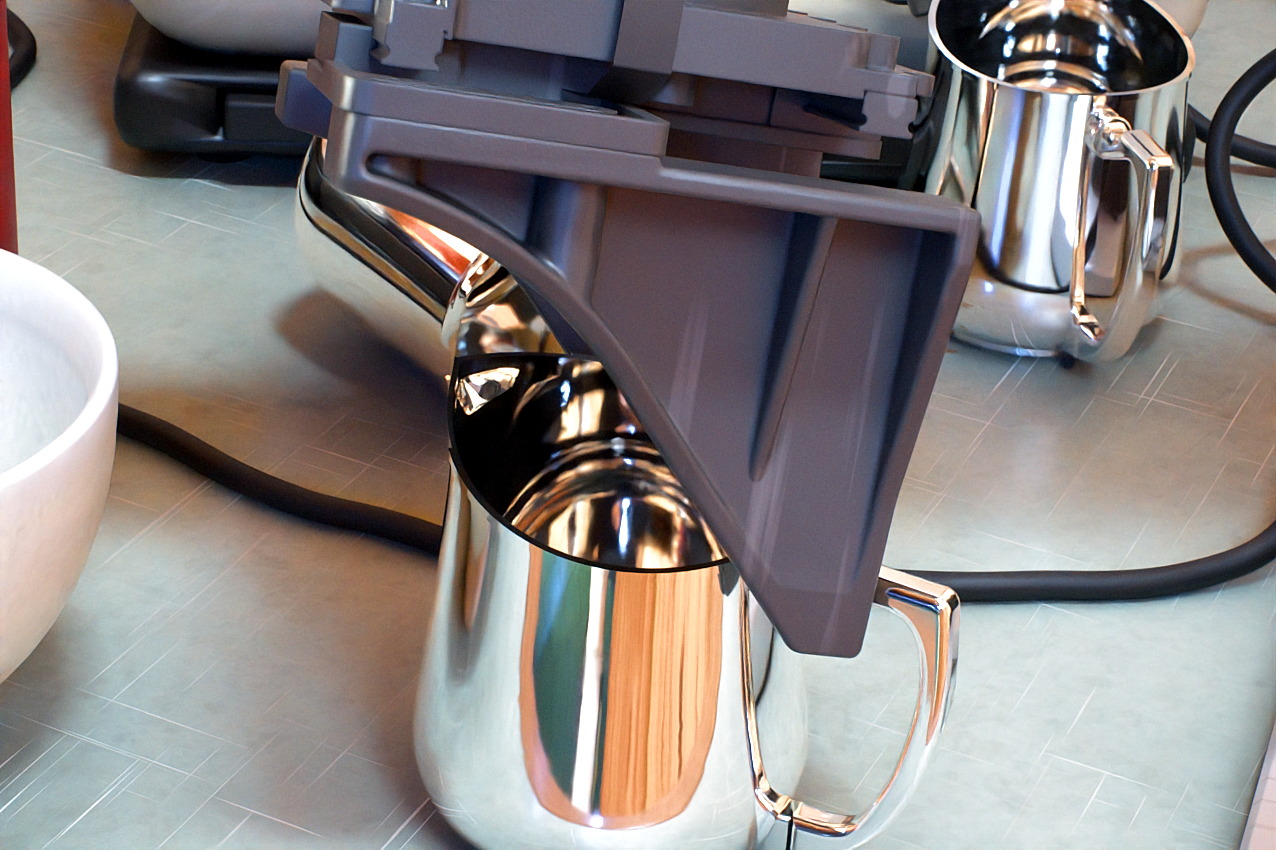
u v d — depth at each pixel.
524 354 0.536
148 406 0.676
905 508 0.656
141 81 0.768
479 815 0.519
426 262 0.646
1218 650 0.612
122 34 0.871
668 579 0.493
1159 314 0.748
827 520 0.491
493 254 0.454
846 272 0.480
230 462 0.644
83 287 0.726
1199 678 0.603
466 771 0.519
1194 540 0.651
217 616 0.602
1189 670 0.605
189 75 0.770
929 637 0.498
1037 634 0.614
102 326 0.545
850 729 0.580
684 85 0.483
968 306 0.712
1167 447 0.687
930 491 0.663
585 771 0.508
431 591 0.615
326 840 0.539
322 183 0.671
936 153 0.709
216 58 0.777
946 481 0.667
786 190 0.458
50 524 0.510
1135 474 0.675
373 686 0.583
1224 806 0.564
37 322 0.564
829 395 0.485
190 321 0.714
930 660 0.500
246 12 0.758
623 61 0.467
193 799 0.547
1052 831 0.554
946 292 0.468
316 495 0.634
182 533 0.629
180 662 0.586
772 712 0.518
